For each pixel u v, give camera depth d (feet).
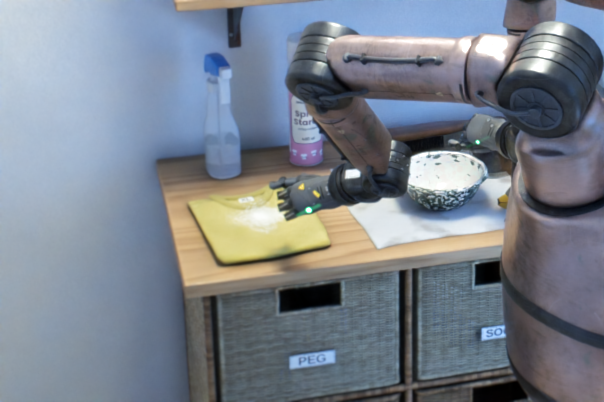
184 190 8.913
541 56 6.254
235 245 8.256
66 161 9.107
